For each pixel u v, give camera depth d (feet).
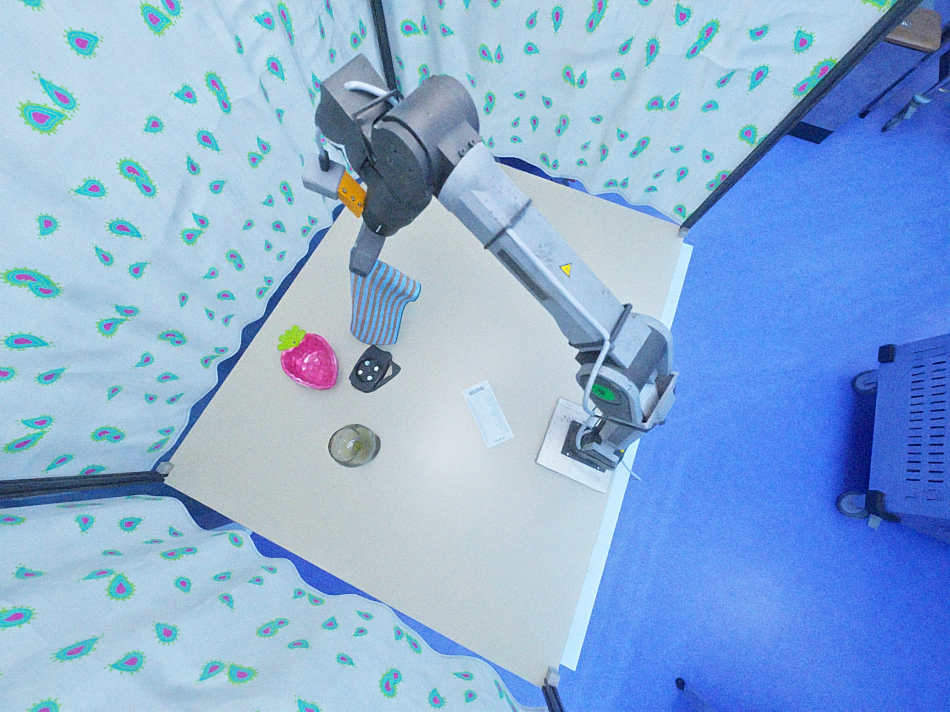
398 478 2.120
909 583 4.150
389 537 2.017
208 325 2.089
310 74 2.056
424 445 2.184
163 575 1.439
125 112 1.340
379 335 2.210
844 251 5.649
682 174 2.439
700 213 2.515
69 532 1.461
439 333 2.428
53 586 1.150
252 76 1.688
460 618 1.892
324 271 2.582
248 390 2.290
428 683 1.577
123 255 1.556
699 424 4.740
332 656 1.384
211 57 1.531
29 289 1.306
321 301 2.502
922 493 3.520
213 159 1.715
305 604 1.756
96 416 1.668
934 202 5.979
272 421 2.226
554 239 0.830
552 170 2.827
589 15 1.862
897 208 5.933
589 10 1.846
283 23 1.772
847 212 5.900
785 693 3.807
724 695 3.799
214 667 1.206
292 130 2.092
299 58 1.944
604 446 1.586
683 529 4.323
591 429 1.768
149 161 1.475
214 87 1.600
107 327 1.608
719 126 2.083
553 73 2.218
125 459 1.938
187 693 1.078
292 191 2.291
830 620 4.026
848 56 1.524
